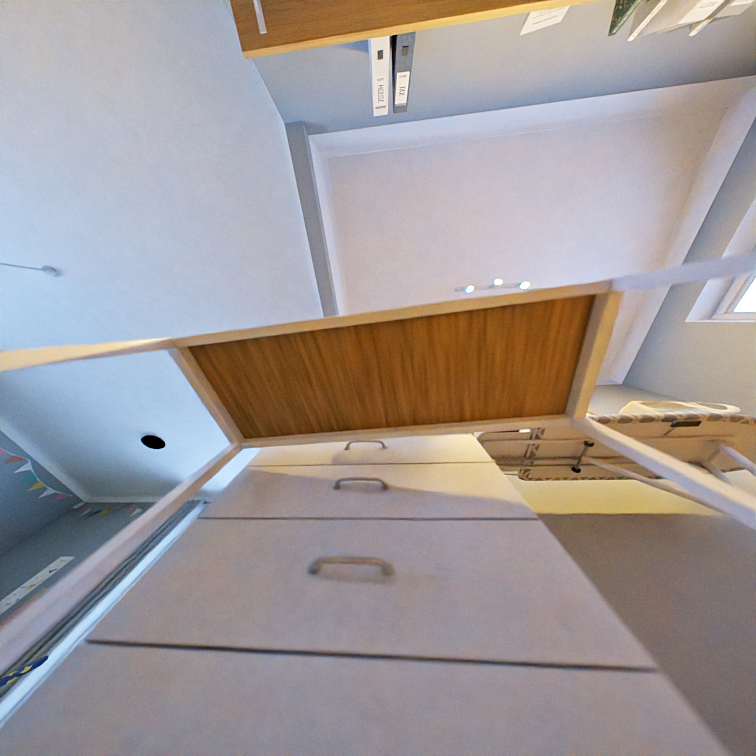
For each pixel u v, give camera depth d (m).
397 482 0.546
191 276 1.931
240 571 0.368
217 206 1.682
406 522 0.437
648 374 1.919
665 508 0.821
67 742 0.221
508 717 0.219
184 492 0.482
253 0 0.751
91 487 3.514
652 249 1.687
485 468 0.574
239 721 0.227
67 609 0.300
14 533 2.896
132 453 3.080
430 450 0.668
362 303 1.975
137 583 0.360
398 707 0.229
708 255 1.517
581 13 0.915
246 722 0.226
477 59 1.055
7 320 2.208
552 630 0.276
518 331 0.500
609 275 1.783
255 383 0.599
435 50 1.009
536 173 1.512
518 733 0.210
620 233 1.649
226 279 1.930
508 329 0.499
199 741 0.217
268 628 0.296
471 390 0.579
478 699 0.230
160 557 0.400
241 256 1.838
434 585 0.331
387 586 0.333
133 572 2.349
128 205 1.705
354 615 0.303
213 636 0.291
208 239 1.790
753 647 0.482
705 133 1.388
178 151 1.541
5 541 2.825
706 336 1.556
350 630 0.288
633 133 1.402
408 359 0.545
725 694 0.427
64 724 0.232
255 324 2.112
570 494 0.910
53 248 1.874
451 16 0.751
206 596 0.336
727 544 0.687
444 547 0.384
